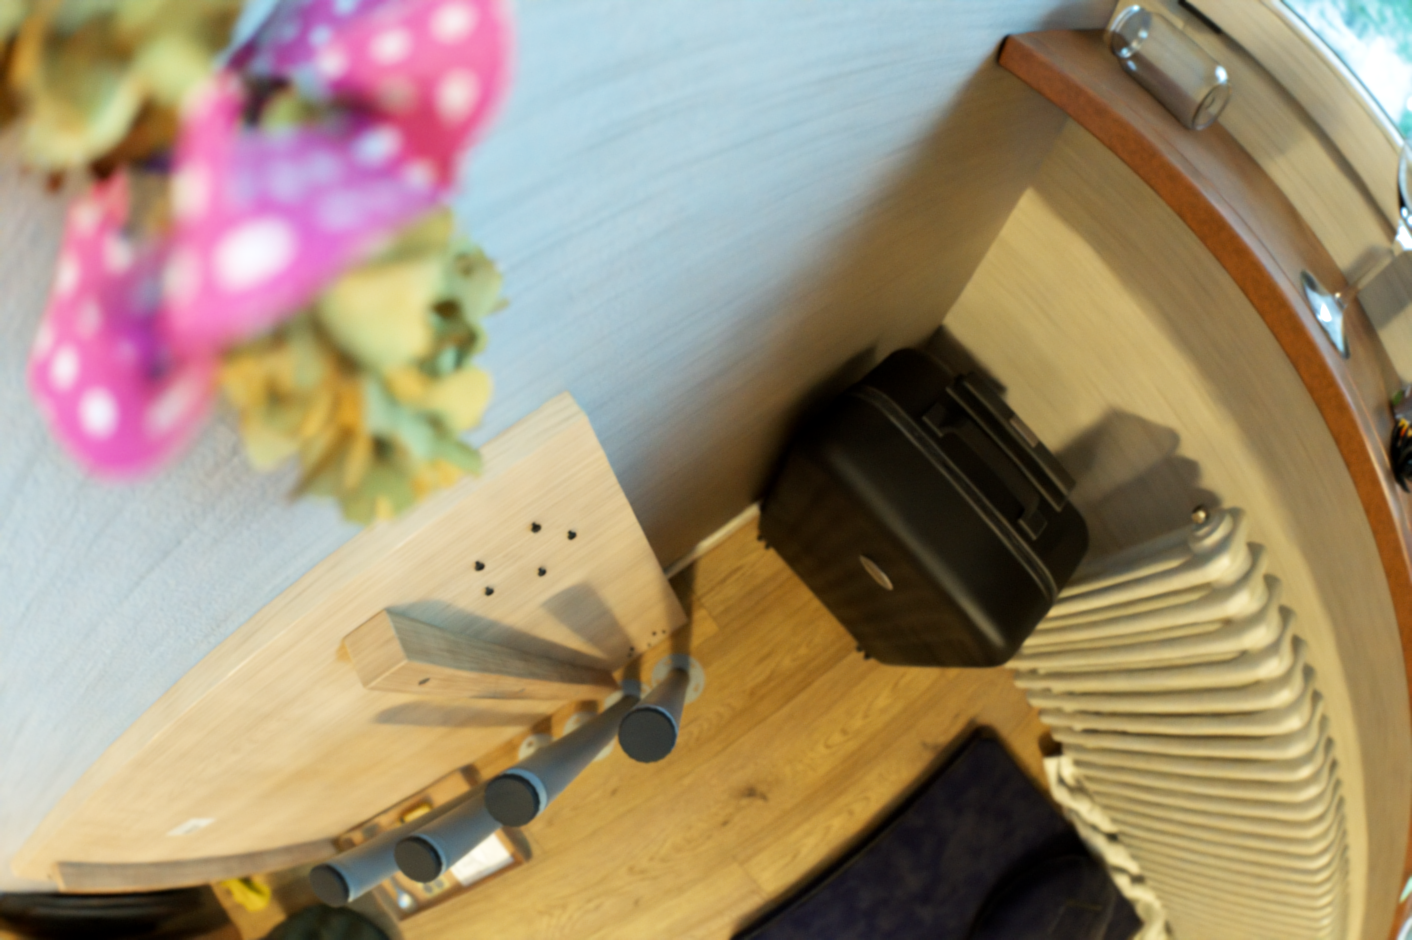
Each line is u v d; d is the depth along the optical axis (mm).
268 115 78
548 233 199
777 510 823
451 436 146
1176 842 506
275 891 729
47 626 110
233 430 157
